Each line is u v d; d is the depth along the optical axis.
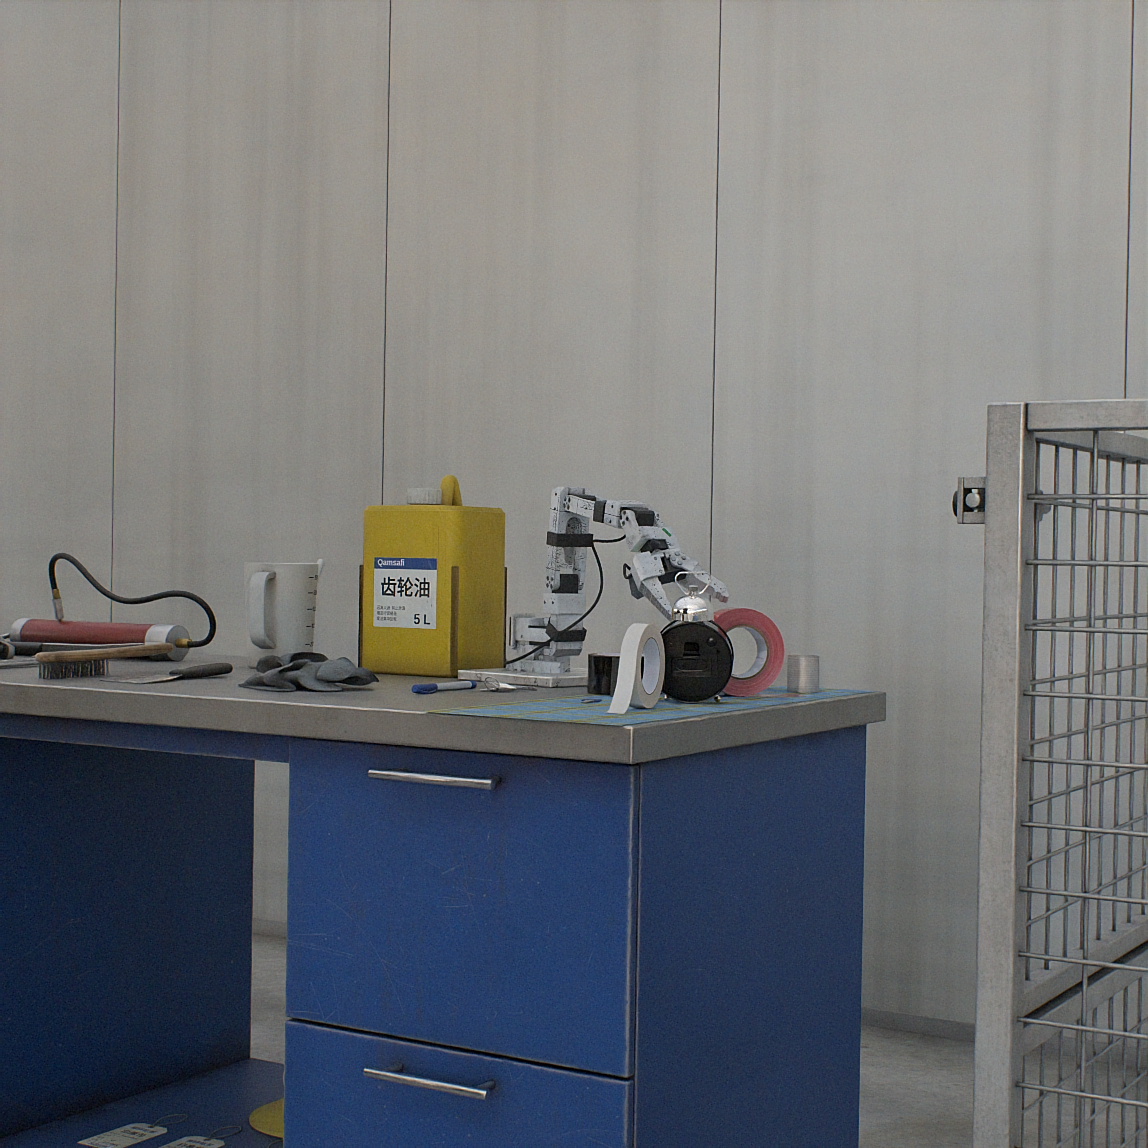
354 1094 2.253
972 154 4.109
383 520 2.790
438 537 2.740
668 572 2.475
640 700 2.205
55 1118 2.802
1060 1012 1.557
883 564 4.215
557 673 2.657
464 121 4.792
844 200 4.262
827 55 4.283
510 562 4.723
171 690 2.406
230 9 5.189
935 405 4.153
